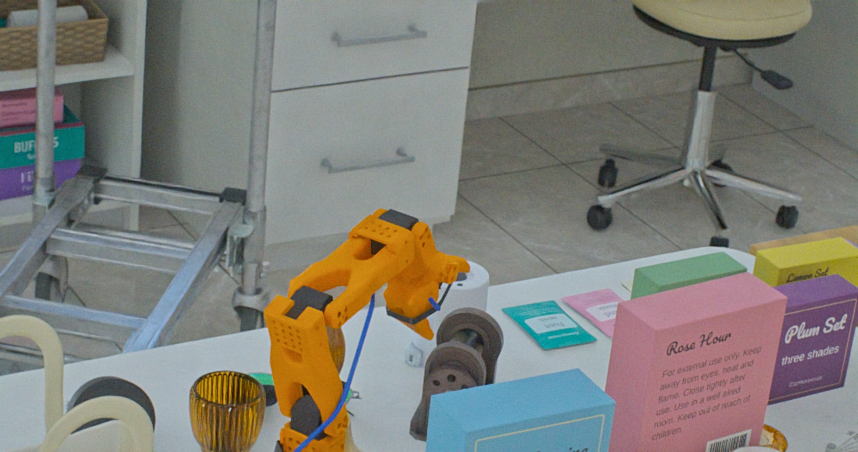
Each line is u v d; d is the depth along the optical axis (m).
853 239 2.662
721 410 1.863
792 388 2.243
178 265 3.486
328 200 3.974
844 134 4.898
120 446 1.687
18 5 4.046
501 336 2.133
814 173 4.728
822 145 4.883
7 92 4.026
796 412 2.228
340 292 4.004
